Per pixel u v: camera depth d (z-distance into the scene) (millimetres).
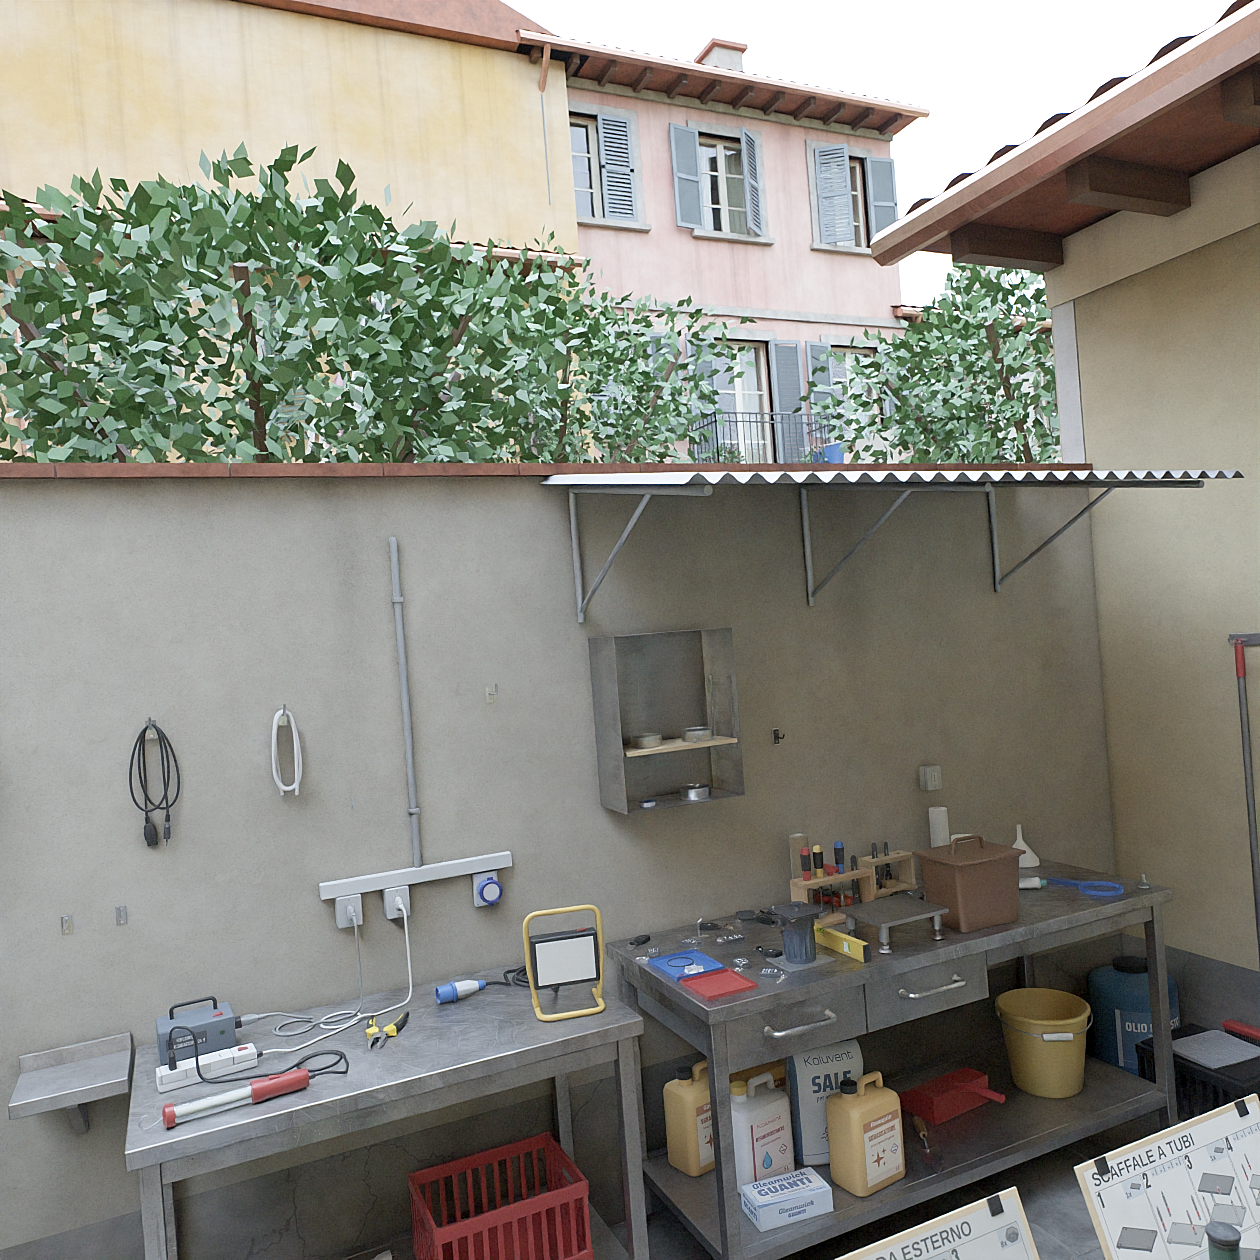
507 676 2942
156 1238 2007
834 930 2846
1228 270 3397
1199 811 3637
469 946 2872
